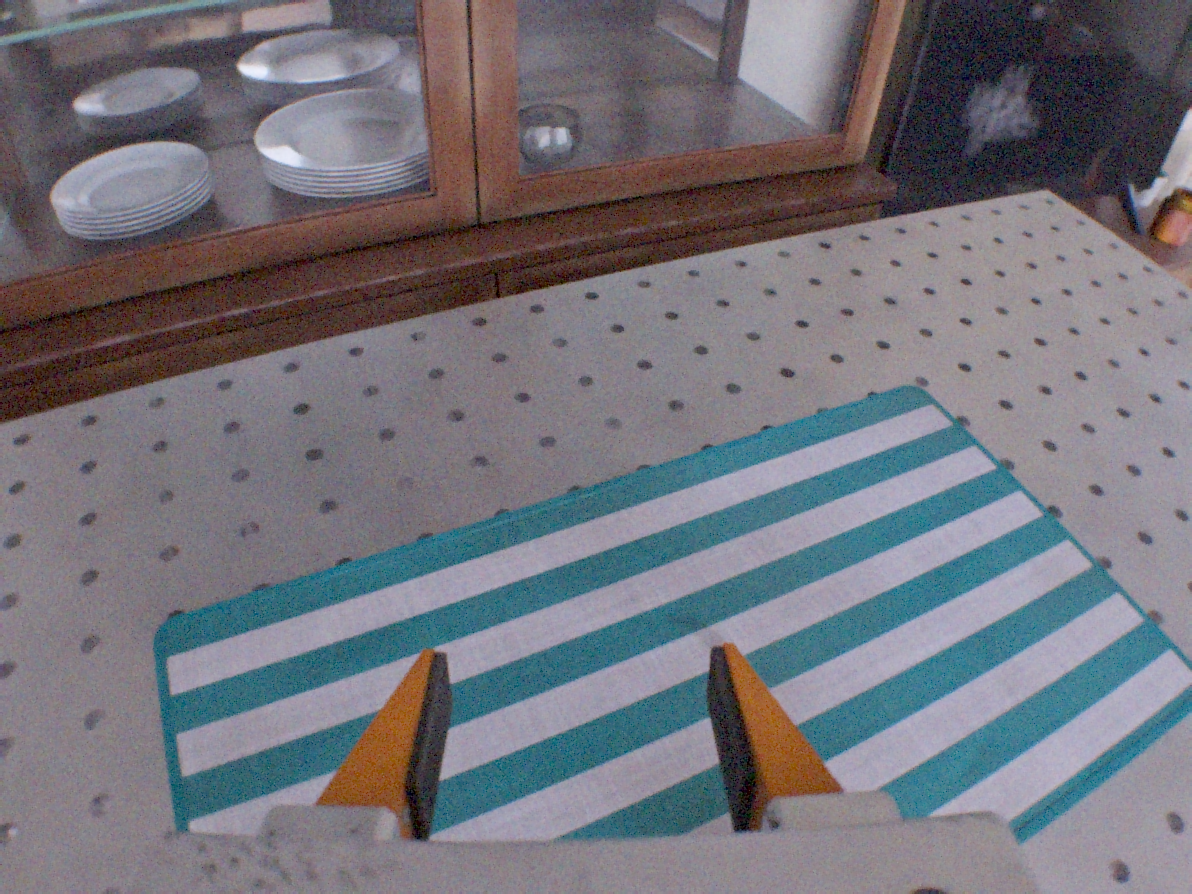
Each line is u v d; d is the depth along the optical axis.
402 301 0.848
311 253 0.825
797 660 0.430
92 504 0.482
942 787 0.380
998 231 0.810
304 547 0.470
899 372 0.623
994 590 0.470
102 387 0.755
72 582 0.439
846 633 0.444
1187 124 2.019
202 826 0.346
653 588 0.460
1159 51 1.379
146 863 0.064
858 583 0.469
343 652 0.418
